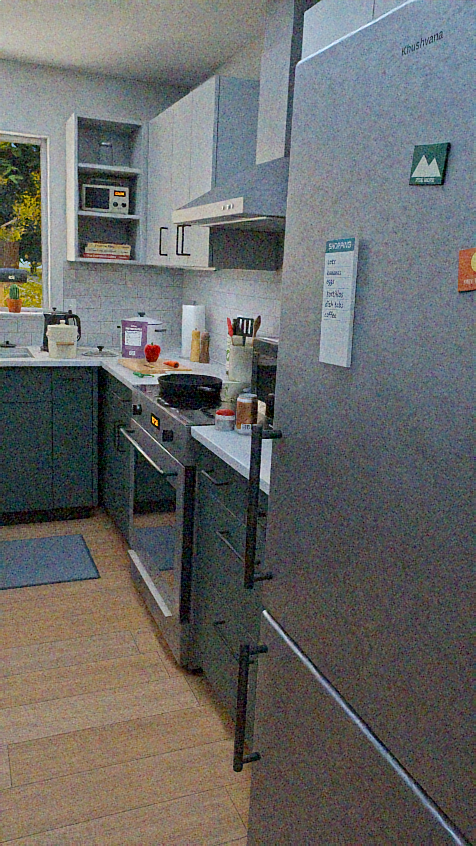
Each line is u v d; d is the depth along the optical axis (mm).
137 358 3691
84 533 3621
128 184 4012
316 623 1228
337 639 1159
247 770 1965
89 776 1910
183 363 3601
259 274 3169
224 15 2851
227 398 2649
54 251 3948
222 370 3423
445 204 863
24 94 3711
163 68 3659
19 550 3353
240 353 3064
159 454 2478
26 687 2292
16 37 3274
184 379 2879
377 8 1670
